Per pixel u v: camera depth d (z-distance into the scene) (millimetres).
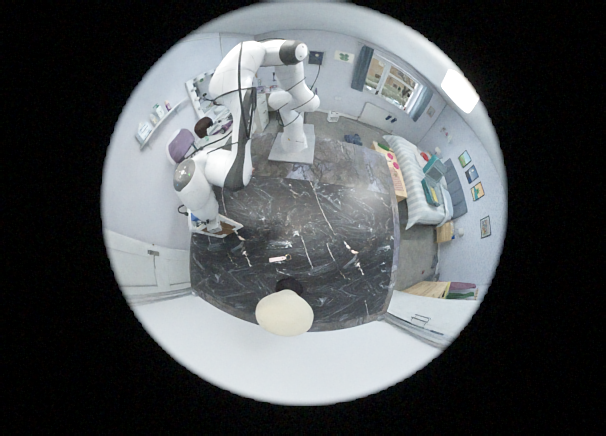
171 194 647
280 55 110
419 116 1258
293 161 702
